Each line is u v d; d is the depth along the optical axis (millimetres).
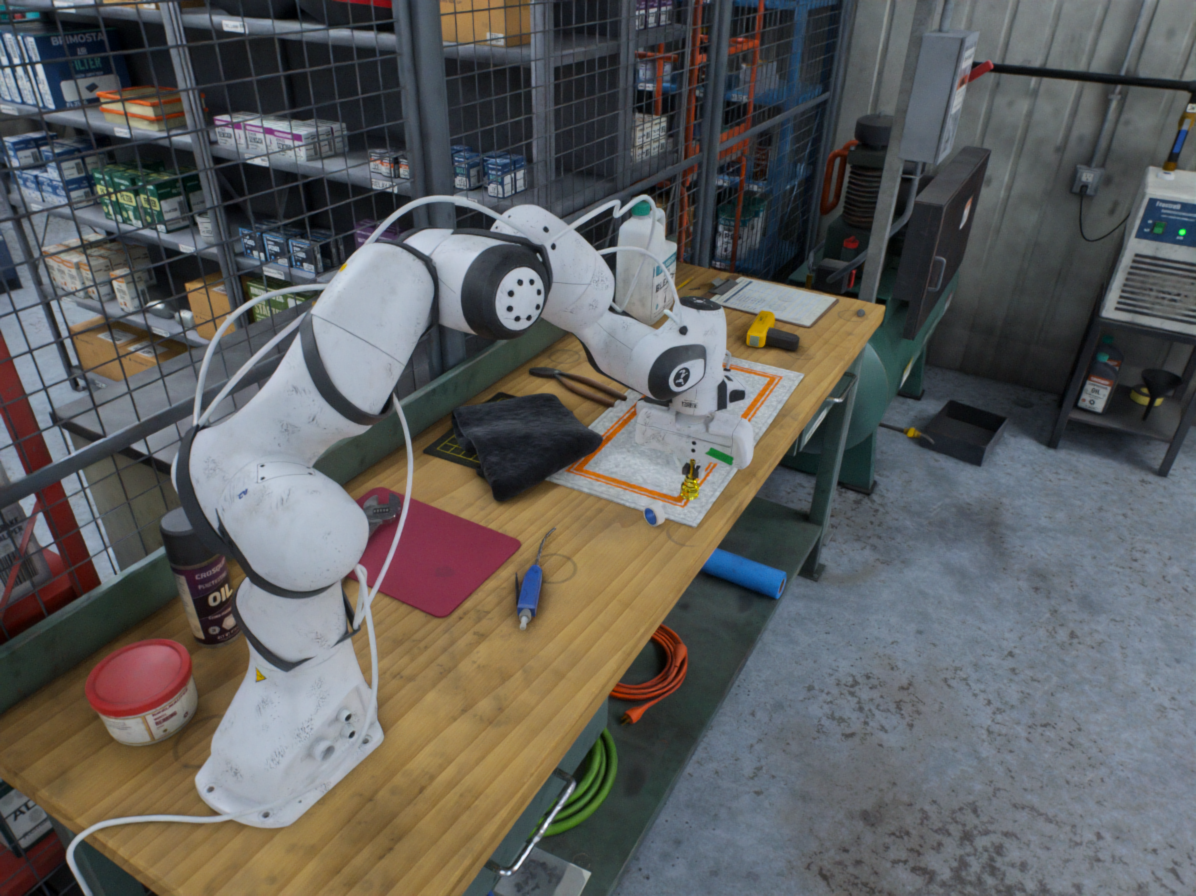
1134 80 3006
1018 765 2110
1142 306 3007
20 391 1061
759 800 2009
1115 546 2866
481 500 1466
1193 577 2739
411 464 1048
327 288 871
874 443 3032
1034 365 3776
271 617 894
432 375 1740
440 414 1687
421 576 1290
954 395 3751
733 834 1933
